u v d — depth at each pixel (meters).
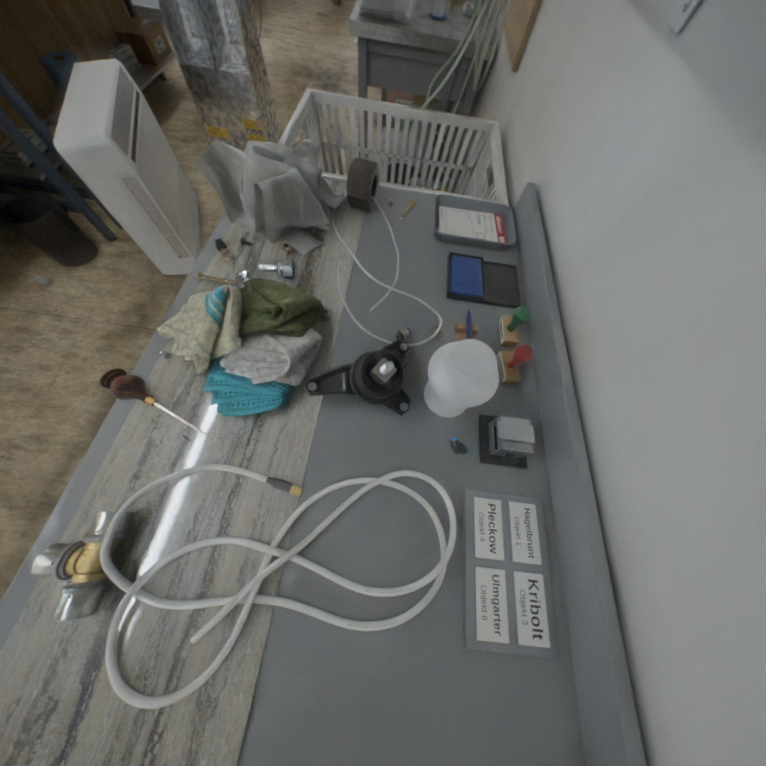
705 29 0.286
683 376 0.261
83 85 1.148
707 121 0.271
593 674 0.280
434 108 1.625
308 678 0.284
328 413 0.403
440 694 0.288
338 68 2.851
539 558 0.341
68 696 0.262
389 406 0.376
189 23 1.766
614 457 0.322
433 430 0.407
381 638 0.303
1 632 0.278
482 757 0.272
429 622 0.312
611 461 0.325
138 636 0.284
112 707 0.262
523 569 0.336
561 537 0.351
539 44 0.701
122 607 0.281
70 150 1.006
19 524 1.026
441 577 0.324
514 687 0.296
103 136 1.011
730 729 0.198
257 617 0.299
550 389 0.415
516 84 0.829
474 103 1.410
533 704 0.291
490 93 1.119
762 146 0.226
